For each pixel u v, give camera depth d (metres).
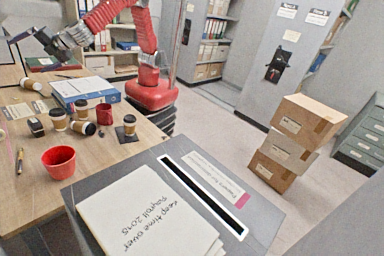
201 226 0.467
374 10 2.387
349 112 2.869
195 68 3.366
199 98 3.279
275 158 1.771
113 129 0.988
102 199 0.474
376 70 2.535
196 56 3.214
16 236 0.809
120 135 0.948
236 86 4.051
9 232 0.533
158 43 3.632
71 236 1.201
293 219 1.636
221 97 3.500
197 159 0.686
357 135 2.273
